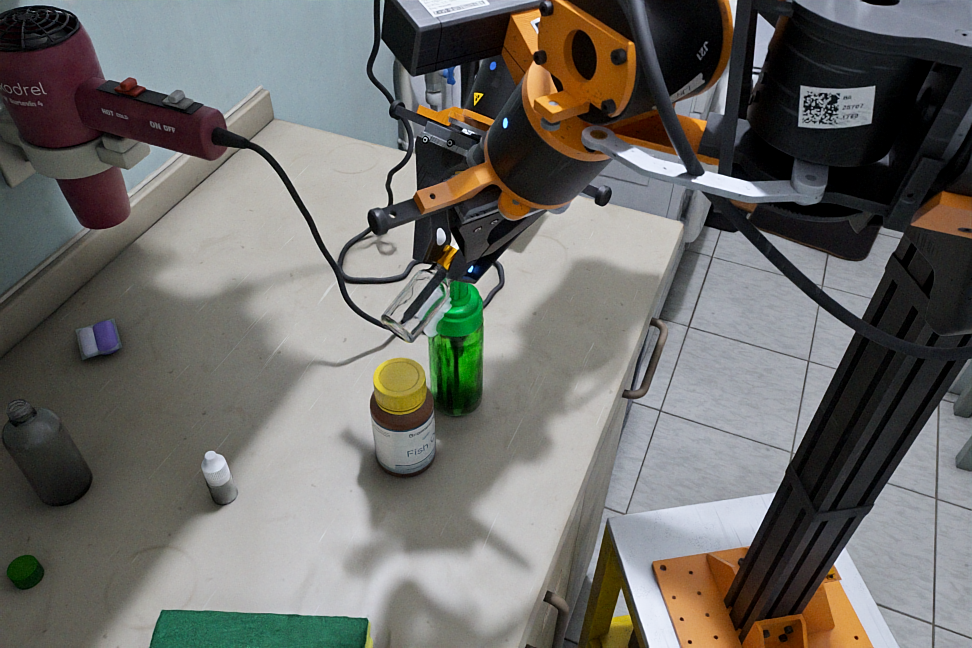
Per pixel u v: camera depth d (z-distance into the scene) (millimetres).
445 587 653
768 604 951
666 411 1909
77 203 755
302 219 982
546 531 690
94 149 710
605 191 500
